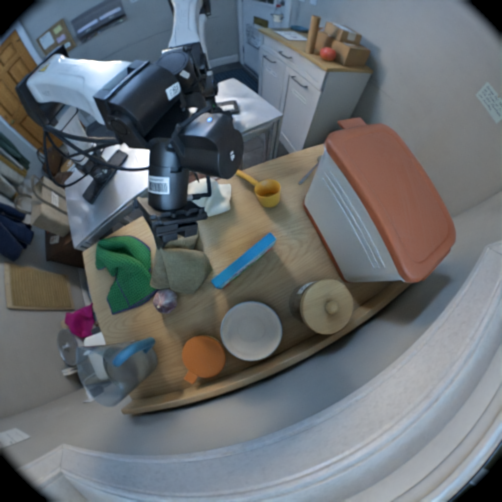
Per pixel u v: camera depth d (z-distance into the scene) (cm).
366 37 54.3
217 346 35.6
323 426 13.8
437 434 7.1
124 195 47.3
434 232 22.0
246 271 43.4
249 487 8.2
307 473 8.5
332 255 42.0
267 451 12.9
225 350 39.2
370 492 5.3
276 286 42.7
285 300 41.9
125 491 5.8
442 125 51.9
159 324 40.3
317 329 28.7
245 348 38.3
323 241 43.6
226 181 48.9
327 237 40.9
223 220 46.3
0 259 44.1
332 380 23.9
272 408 23.3
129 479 8.2
